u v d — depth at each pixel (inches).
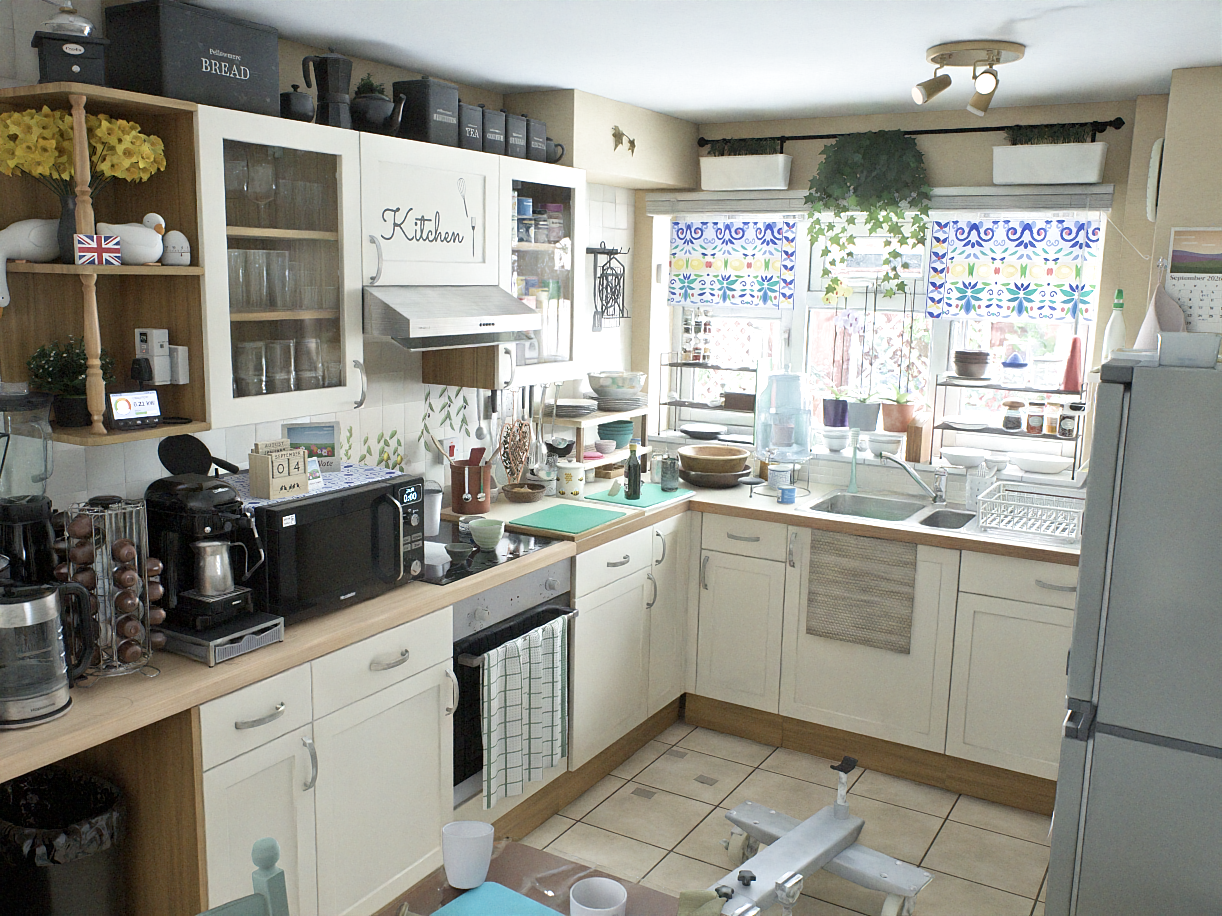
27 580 79.07
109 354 100.54
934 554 140.21
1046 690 135.51
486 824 69.99
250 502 96.50
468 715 116.55
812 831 118.96
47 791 91.23
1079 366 151.80
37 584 77.70
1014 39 107.74
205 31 94.48
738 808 127.64
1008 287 152.98
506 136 132.79
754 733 159.71
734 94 144.58
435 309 114.56
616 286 175.02
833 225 160.79
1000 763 139.55
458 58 123.68
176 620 90.60
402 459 138.04
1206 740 85.43
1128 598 86.94
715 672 159.66
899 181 154.45
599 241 173.47
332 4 99.24
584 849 129.13
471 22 105.34
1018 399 156.81
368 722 101.94
